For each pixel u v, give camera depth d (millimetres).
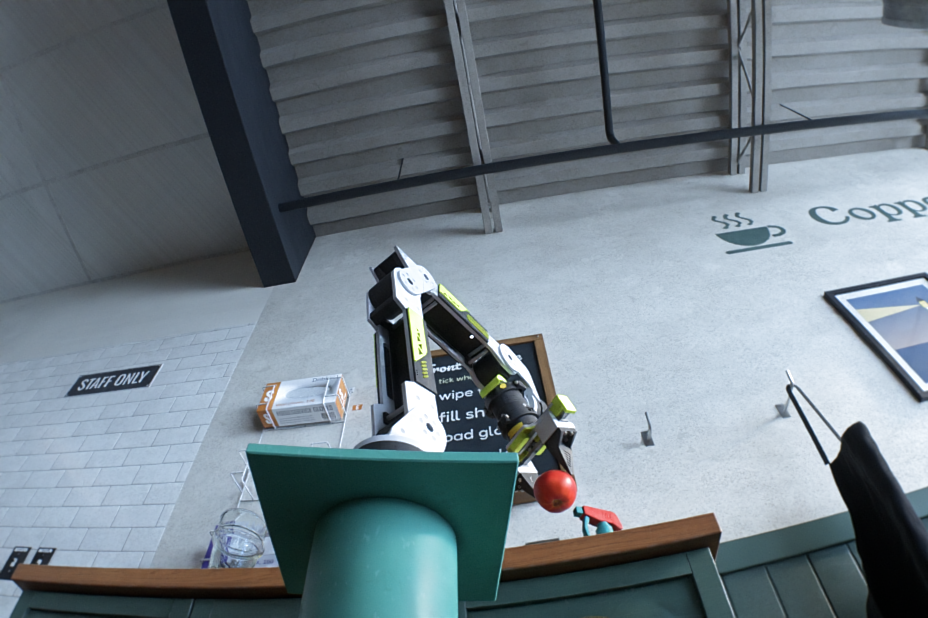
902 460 1074
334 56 2312
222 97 1969
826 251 1841
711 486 1164
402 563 423
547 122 2473
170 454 1569
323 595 403
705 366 1492
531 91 2401
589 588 605
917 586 764
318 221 2670
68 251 2762
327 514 481
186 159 2529
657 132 2457
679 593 581
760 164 2276
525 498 1226
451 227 2549
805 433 1217
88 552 1275
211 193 2621
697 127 2441
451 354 951
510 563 634
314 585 419
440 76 2366
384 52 2309
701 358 1522
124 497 1437
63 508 1424
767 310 1637
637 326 1703
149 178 2570
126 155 2501
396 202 2627
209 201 2642
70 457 1619
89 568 702
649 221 2267
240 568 683
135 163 2528
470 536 507
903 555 812
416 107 2435
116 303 2564
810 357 1425
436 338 934
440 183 2618
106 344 2227
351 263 2426
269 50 2273
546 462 1314
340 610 385
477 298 2007
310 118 2416
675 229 2172
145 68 2299
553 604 605
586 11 2222
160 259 2799
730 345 1541
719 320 1646
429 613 398
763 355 1476
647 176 2601
